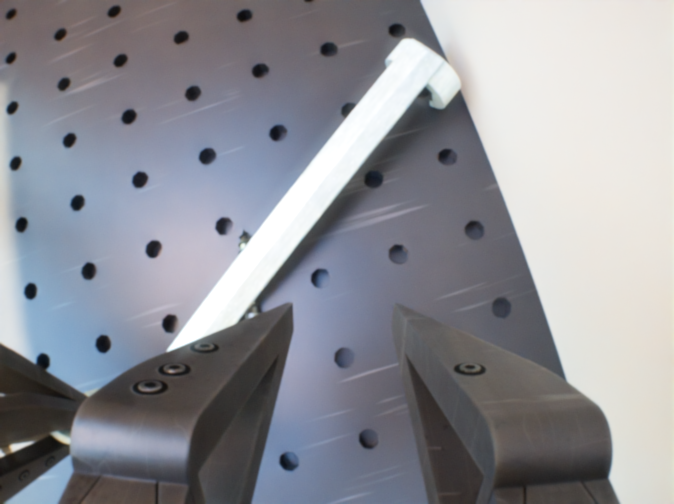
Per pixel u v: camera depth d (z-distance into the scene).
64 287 0.323
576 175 0.208
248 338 0.109
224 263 0.319
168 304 0.316
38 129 0.348
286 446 0.295
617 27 0.144
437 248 0.311
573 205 0.220
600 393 0.244
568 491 0.066
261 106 0.337
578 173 0.206
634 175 0.164
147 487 0.067
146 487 0.067
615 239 0.190
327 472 0.290
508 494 0.067
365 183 0.335
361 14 0.346
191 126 0.338
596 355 0.238
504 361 0.094
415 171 0.321
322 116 0.333
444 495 0.098
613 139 0.170
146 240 0.325
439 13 0.315
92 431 0.068
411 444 0.290
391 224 0.316
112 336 0.314
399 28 0.349
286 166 0.328
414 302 0.306
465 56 0.297
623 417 0.221
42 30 0.367
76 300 0.321
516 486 0.068
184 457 0.067
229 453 0.106
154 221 0.327
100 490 0.066
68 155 0.342
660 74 0.131
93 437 0.068
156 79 0.348
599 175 0.188
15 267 0.329
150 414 0.071
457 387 0.085
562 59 0.186
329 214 0.320
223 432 0.084
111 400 0.073
